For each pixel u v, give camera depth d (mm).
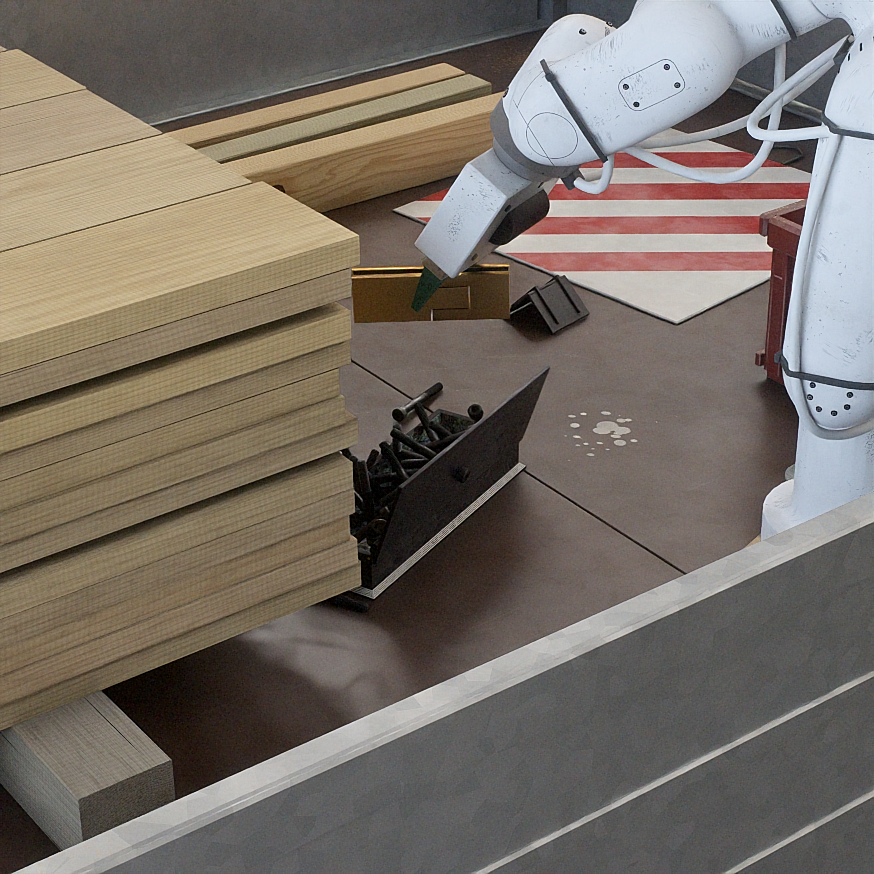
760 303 2156
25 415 1325
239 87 2711
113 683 1463
